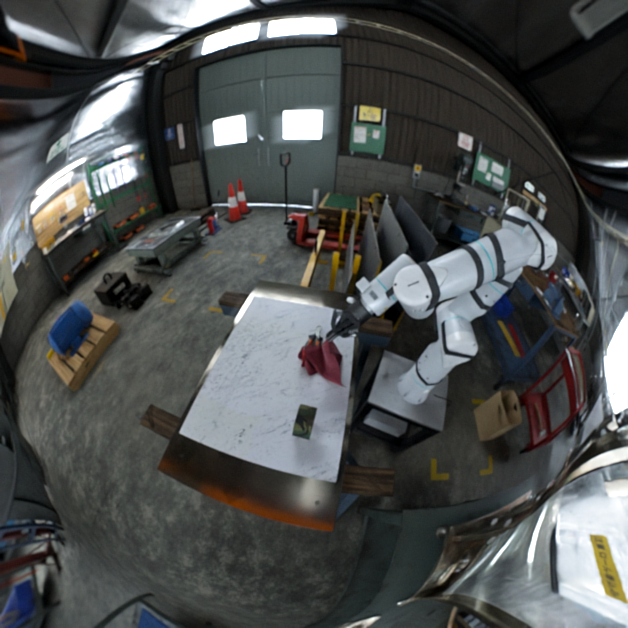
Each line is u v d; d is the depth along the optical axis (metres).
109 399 1.214
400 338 1.719
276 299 1.069
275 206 4.334
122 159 2.693
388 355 0.970
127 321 1.821
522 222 0.301
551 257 0.249
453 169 2.798
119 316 1.872
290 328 0.931
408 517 0.416
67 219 2.021
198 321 1.838
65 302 2.076
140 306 1.975
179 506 0.802
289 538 0.741
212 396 0.694
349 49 1.536
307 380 0.753
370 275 1.456
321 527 0.411
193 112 2.923
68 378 1.130
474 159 2.457
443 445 1.060
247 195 4.371
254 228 3.389
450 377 1.423
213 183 4.268
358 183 3.514
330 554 0.663
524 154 1.595
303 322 0.958
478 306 0.497
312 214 3.864
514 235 0.294
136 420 1.143
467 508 0.378
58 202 1.635
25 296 1.383
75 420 1.003
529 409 0.929
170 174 3.966
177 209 4.616
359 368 1.105
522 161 1.791
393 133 2.720
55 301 2.109
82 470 0.731
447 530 0.304
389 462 1.032
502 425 0.854
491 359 1.514
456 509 0.391
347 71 1.994
